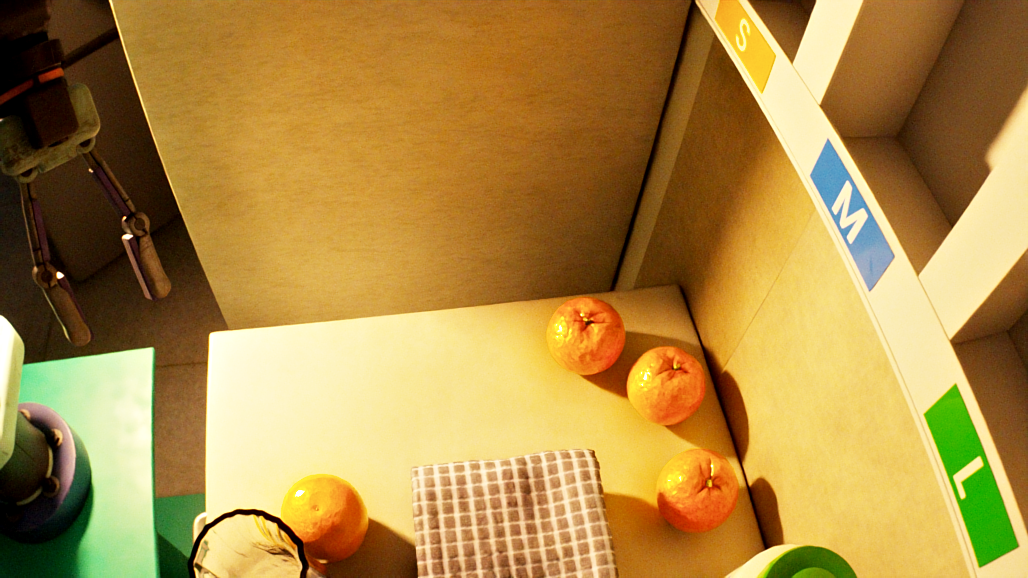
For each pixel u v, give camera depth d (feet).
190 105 1.969
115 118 4.869
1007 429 0.849
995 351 0.930
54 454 2.335
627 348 2.227
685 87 2.183
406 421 2.038
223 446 1.942
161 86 1.891
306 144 2.186
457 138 2.284
